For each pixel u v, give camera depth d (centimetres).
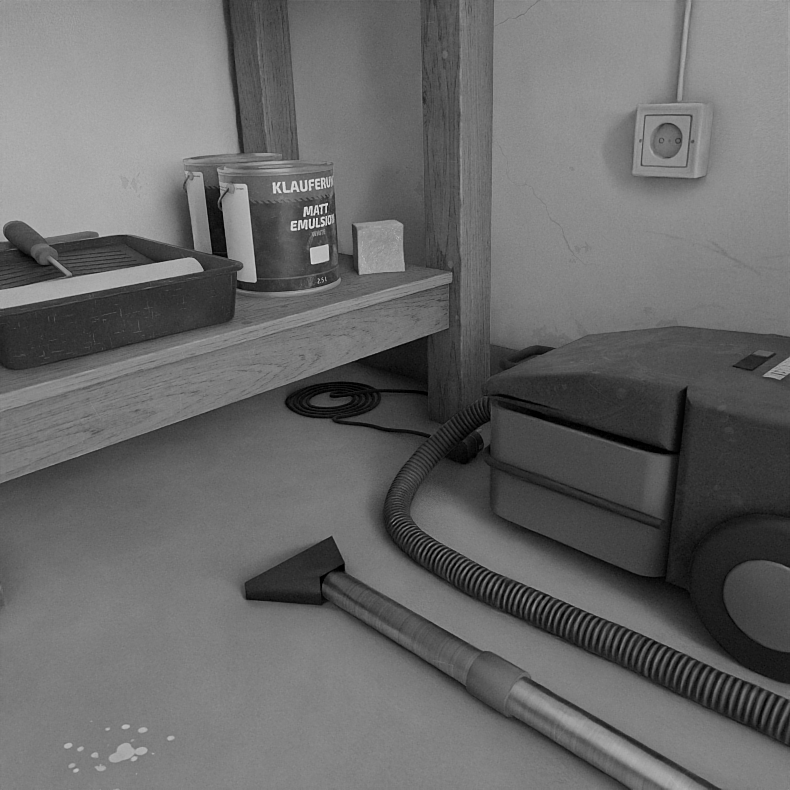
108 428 77.0
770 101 85.3
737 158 89.5
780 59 83.5
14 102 110.6
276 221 94.5
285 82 129.9
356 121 131.0
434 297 108.4
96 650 72.6
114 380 76.3
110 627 75.7
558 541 81.6
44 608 79.0
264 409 127.8
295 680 67.9
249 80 128.5
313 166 95.4
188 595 80.2
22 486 104.7
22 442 71.1
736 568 64.7
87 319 76.3
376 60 124.0
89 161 120.2
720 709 61.5
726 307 95.4
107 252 104.3
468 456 105.8
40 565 86.4
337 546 88.0
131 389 77.9
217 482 103.8
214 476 105.5
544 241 111.3
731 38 86.3
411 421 121.0
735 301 94.4
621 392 71.0
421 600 78.1
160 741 62.0
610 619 74.3
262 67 126.0
